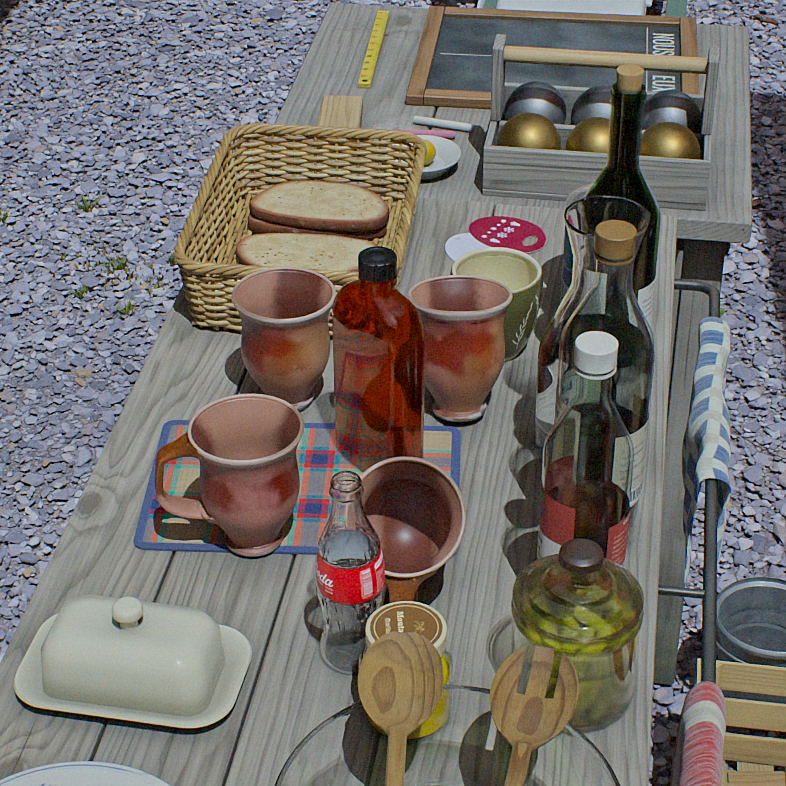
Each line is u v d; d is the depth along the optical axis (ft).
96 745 4.282
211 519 4.727
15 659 4.509
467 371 5.158
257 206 6.187
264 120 12.545
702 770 4.415
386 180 6.718
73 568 4.795
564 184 6.540
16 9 14.162
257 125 6.344
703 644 4.811
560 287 5.963
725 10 14.073
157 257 11.098
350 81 7.427
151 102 12.873
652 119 6.699
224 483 4.617
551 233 6.259
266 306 5.357
